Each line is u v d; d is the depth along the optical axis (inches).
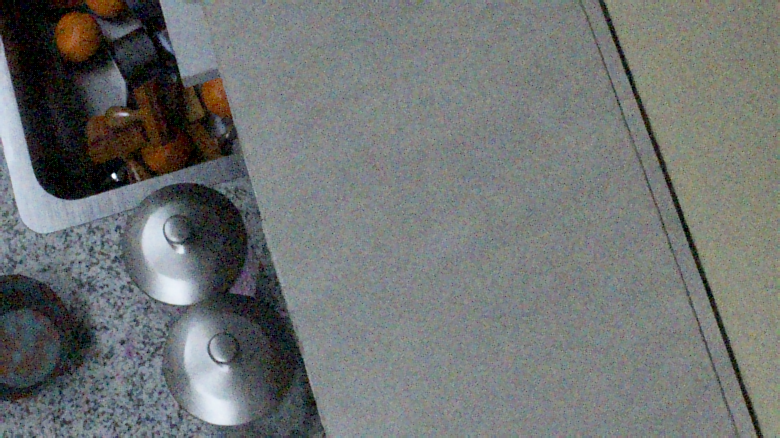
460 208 26.51
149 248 54.77
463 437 25.46
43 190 65.61
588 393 25.64
